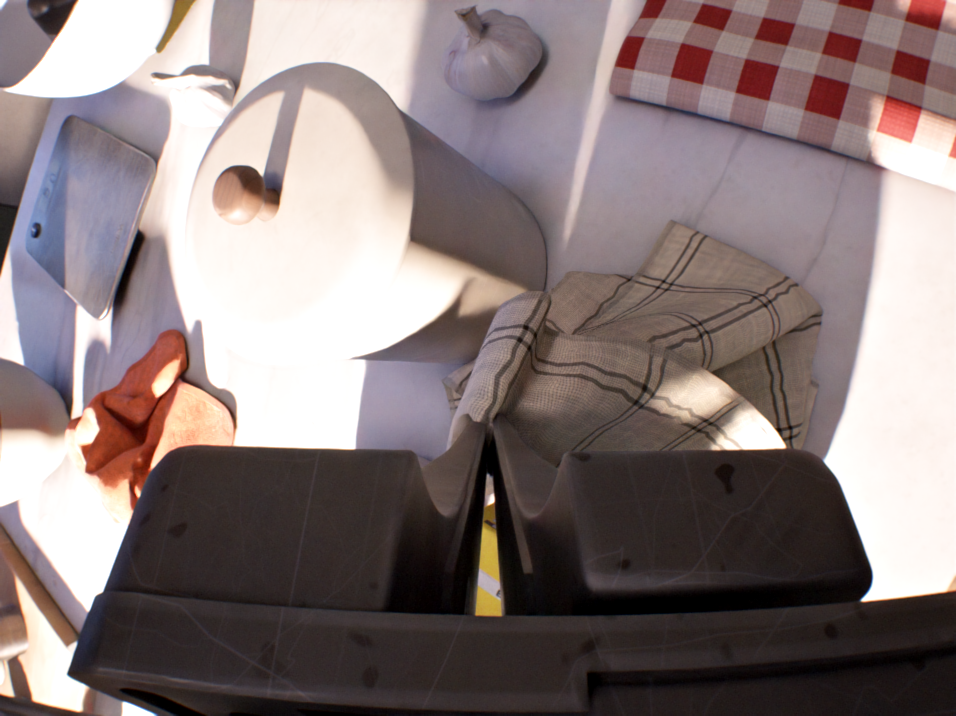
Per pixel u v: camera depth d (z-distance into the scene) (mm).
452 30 379
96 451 454
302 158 213
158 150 523
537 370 163
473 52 320
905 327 254
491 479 316
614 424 176
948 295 245
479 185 265
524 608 63
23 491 513
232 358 458
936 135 232
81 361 567
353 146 203
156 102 531
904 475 250
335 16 429
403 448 379
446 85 379
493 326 170
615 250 322
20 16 523
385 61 404
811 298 261
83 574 555
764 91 270
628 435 191
